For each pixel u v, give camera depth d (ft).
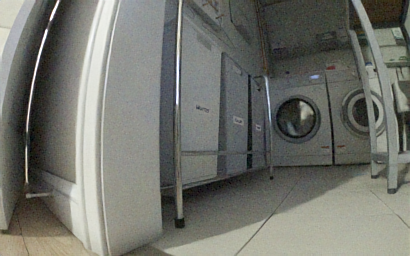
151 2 1.139
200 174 1.842
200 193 2.590
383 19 2.210
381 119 4.411
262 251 0.921
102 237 0.808
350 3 2.060
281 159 6.287
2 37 6.802
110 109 0.900
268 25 9.297
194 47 1.768
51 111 1.579
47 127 1.651
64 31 1.751
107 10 0.950
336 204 1.582
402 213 0.951
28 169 2.553
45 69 2.188
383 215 1.048
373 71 4.603
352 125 4.937
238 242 1.059
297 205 1.734
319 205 1.637
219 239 1.116
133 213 0.970
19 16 0.789
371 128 2.582
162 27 1.258
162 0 1.233
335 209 1.444
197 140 1.806
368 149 4.713
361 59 2.660
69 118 1.184
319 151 5.595
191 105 1.729
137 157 1.031
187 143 1.675
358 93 4.831
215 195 2.440
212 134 2.044
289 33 8.658
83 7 1.420
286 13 8.720
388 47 5.852
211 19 3.770
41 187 1.647
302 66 8.312
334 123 5.365
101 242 0.801
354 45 2.722
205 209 1.807
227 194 2.478
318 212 1.443
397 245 0.600
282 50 8.043
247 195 2.363
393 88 4.857
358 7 1.692
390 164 1.541
